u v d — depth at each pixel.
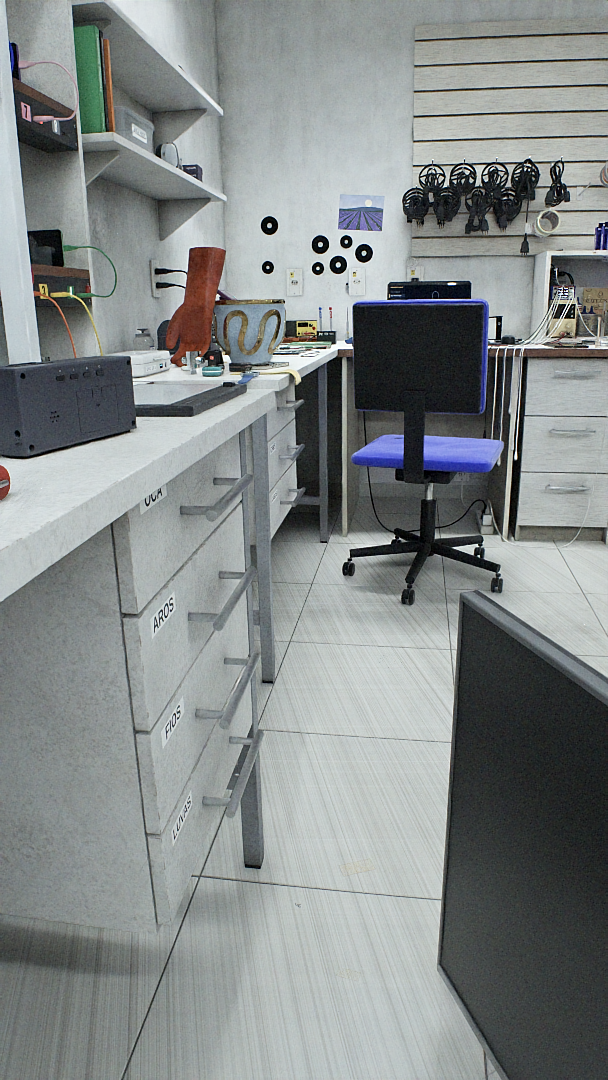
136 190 2.213
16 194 0.646
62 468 0.520
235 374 1.699
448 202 3.013
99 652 0.647
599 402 2.653
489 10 2.875
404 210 3.052
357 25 2.964
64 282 1.403
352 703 1.720
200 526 0.810
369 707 1.701
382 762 1.493
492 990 0.793
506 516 2.835
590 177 2.996
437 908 1.118
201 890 1.162
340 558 2.717
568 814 0.625
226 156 3.202
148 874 0.720
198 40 2.803
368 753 1.524
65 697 0.668
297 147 3.148
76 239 1.492
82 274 1.478
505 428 2.862
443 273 3.221
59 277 1.382
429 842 1.262
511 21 2.860
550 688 0.632
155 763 0.682
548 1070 0.693
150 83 2.036
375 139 3.092
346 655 1.959
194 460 0.645
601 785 0.577
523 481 2.785
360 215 3.196
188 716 0.784
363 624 2.148
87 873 0.732
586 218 3.047
